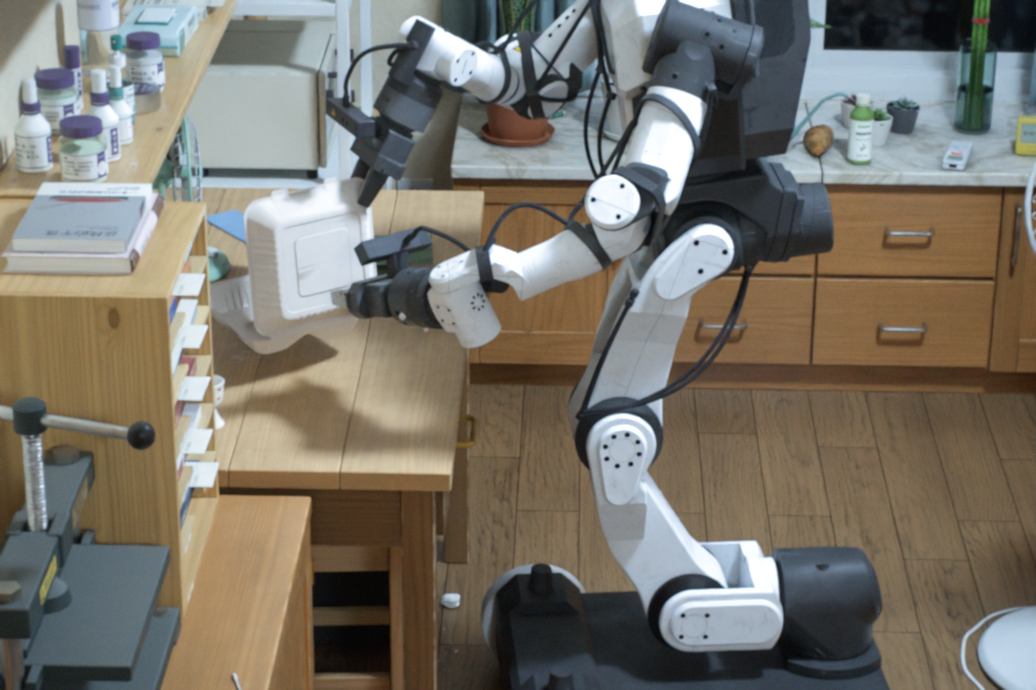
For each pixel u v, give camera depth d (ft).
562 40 13.424
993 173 18.032
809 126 18.975
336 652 15.431
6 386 10.592
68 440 10.681
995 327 18.565
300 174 16.072
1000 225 18.326
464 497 16.278
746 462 17.865
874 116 18.532
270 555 11.547
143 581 10.306
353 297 12.454
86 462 10.529
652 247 13.442
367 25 17.011
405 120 12.713
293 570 11.424
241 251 14.751
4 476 10.758
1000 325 18.558
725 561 14.418
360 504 12.312
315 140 15.826
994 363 18.678
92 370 10.550
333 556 13.776
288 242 12.682
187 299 11.481
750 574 14.045
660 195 11.863
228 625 10.961
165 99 12.982
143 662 10.479
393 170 12.723
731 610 13.863
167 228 11.136
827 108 19.366
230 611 11.073
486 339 12.122
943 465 17.836
